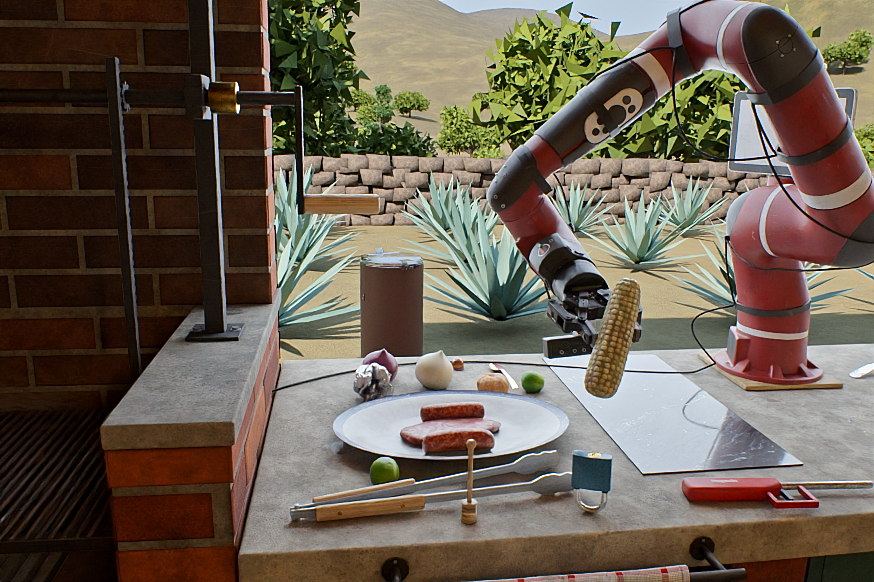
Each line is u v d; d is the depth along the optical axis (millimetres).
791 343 1400
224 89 986
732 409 1280
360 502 901
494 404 1242
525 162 1129
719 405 1291
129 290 1014
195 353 1033
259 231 1295
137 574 832
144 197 1253
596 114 1117
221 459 812
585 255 1119
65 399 1314
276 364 1406
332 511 892
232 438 802
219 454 811
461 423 1164
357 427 1133
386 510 909
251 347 1065
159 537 825
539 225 1167
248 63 1225
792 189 1275
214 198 1069
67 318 1283
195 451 806
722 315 5559
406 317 3665
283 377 1407
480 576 869
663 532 891
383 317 3644
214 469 814
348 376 1419
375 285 3620
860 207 1119
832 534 928
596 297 1052
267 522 891
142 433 787
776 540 917
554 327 5146
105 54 1191
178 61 1209
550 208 1176
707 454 1093
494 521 904
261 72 1234
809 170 1090
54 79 1188
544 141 1132
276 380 1403
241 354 1032
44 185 1224
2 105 1188
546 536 873
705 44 1070
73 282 1268
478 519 908
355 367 1473
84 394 1316
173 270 1290
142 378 927
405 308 3651
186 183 1256
